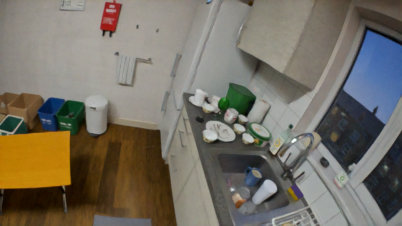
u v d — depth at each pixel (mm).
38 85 1525
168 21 1524
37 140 870
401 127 338
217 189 680
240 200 756
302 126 970
